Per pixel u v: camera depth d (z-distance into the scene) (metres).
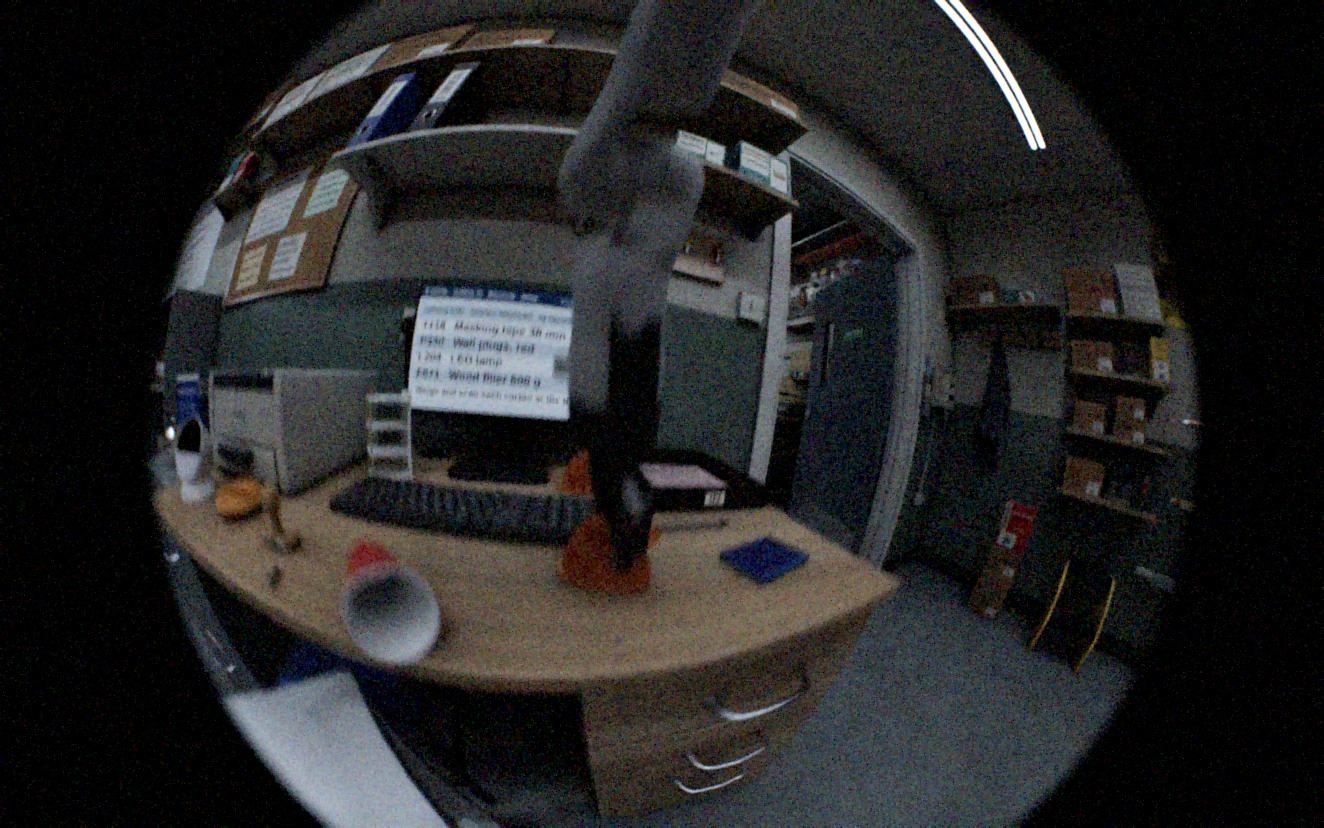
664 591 0.301
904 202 1.193
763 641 0.229
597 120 0.113
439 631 0.165
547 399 0.628
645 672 0.187
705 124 0.689
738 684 0.258
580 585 0.287
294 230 0.290
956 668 0.631
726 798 0.361
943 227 1.409
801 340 3.167
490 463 0.601
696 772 0.296
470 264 0.628
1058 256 0.563
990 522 1.181
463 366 0.543
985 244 1.105
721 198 0.762
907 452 1.386
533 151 0.473
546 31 0.293
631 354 0.195
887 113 0.756
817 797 0.315
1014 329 1.041
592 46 0.520
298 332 0.415
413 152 0.341
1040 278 0.758
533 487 0.550
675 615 0.262
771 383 0.974
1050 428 0.828
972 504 1.339
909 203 1.215
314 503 0.231
